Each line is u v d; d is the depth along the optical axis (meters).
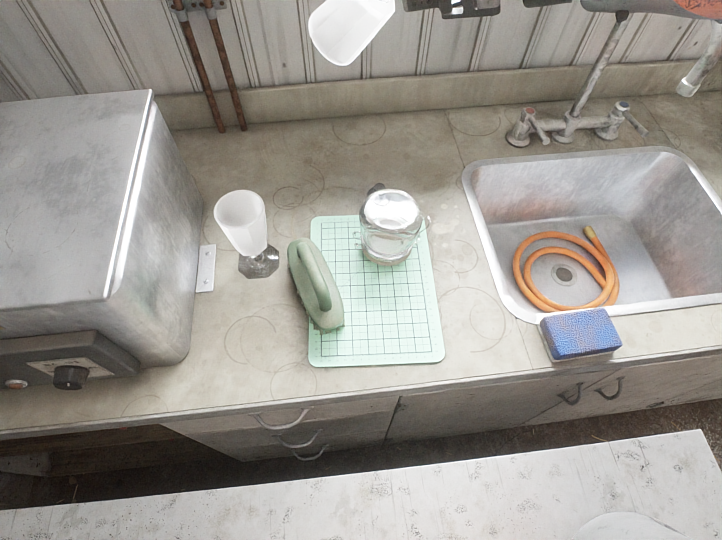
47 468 1.278
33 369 0.547
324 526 0.610
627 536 0.539
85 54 0.786
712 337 0.681
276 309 0.709
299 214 0.813
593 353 0.648
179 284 0.650
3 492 1.131
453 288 0.729
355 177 0.863
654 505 0.621
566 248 1.000
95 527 0.607
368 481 0.641
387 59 0.873
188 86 0.872
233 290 0.727
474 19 0.819
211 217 0.810
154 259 0.567
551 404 1.076
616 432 1.453
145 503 0.624
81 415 0.618
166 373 0.651
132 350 0.584
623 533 0.549
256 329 0.690
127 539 0.600
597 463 0.652
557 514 0.617
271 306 0.711
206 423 0.801
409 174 0.868
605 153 0.898
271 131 0.935
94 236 0.482
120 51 0.786
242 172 0.871
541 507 0.622
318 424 0.934
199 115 0.911
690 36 0.896
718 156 0.899
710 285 0.849
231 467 1.397
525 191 0.960
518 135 0.893
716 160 0.892
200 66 0.791
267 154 0.898
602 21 0.851
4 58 0.771
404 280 0.733
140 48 0.790
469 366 0.657
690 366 0.889
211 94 0.847
